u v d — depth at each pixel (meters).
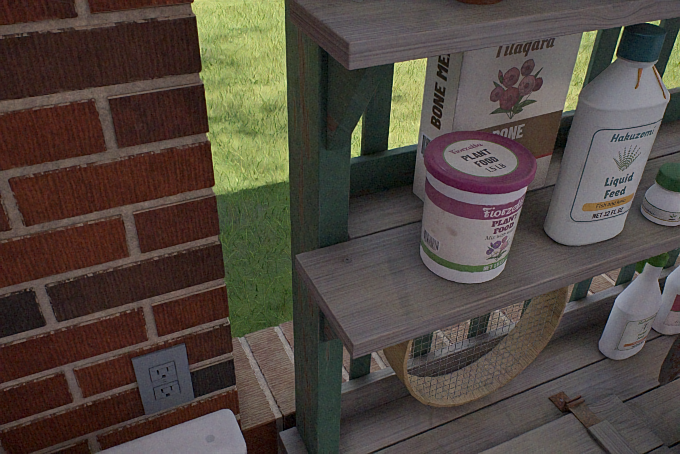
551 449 0.999
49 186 0.653
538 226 0.759
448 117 0.699
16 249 0.675
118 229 0.714
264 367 1.123
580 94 0.646
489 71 0.677
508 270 0.692
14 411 0.795
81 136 0.638
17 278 0.694
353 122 0.607
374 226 0.750
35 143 0.622
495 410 1.082
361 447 1.017
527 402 1.097
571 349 1.200
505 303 0.671
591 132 0.643
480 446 1.024
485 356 1.010
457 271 0.662
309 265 0.690
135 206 0.711
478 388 1.057
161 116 0.662
